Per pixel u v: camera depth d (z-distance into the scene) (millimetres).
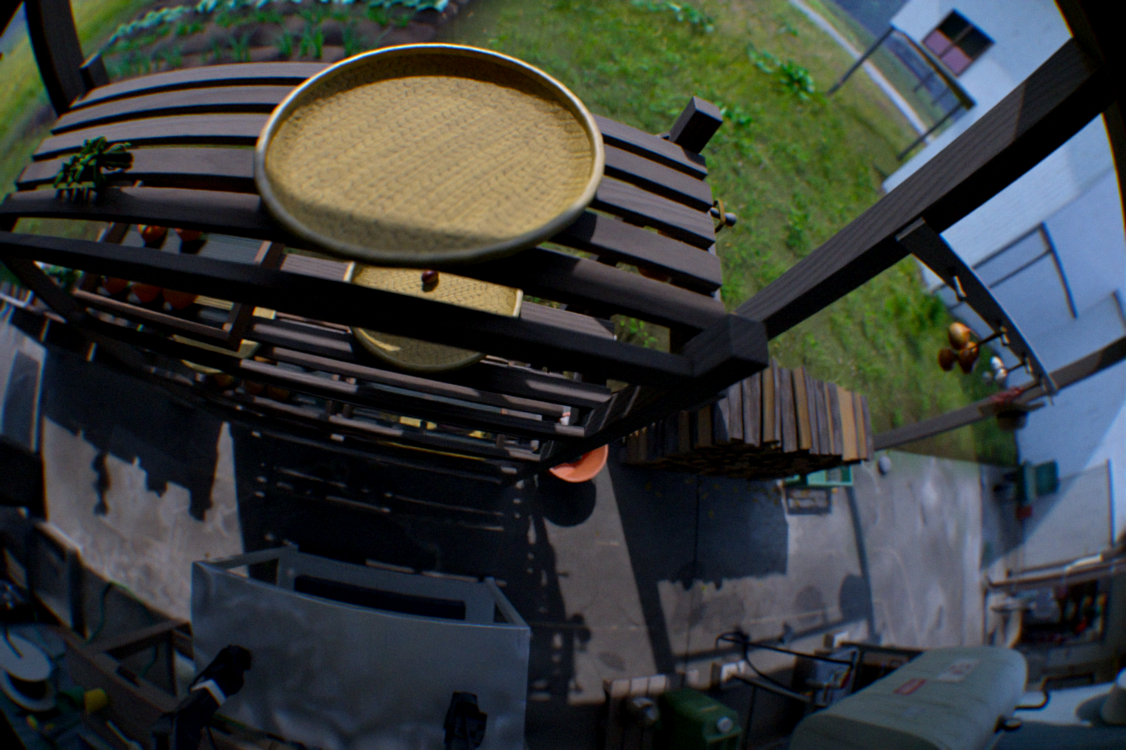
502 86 422
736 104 3730
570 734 1358
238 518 1237
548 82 409
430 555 1486
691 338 414
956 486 2988
